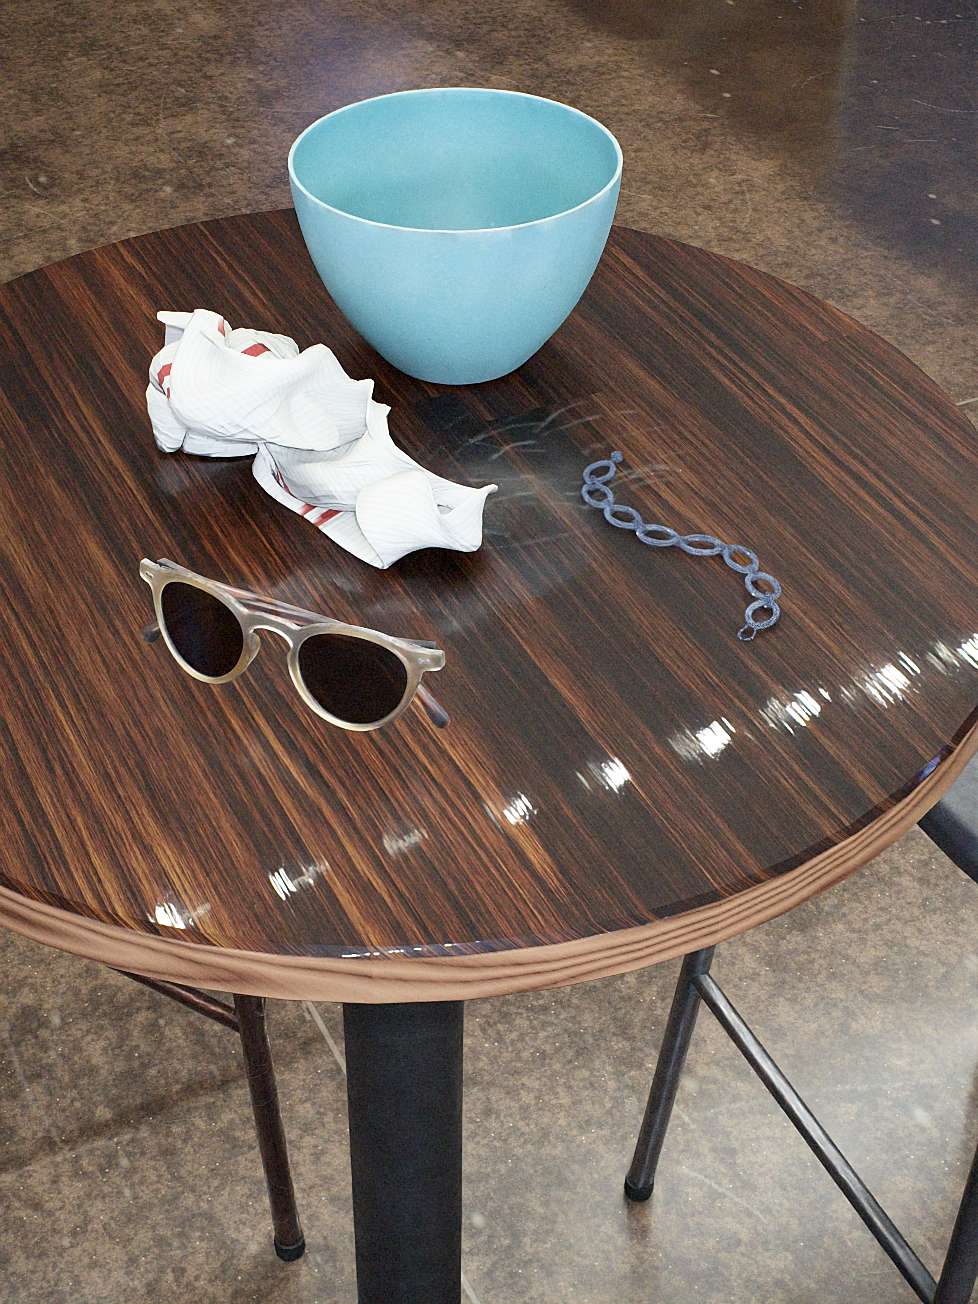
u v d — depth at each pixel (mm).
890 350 1172
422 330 1072
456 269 1033
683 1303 1868
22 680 929
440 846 849
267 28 4211
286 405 1021
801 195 3640
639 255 1257
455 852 847
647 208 3589
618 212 3576
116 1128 2014
